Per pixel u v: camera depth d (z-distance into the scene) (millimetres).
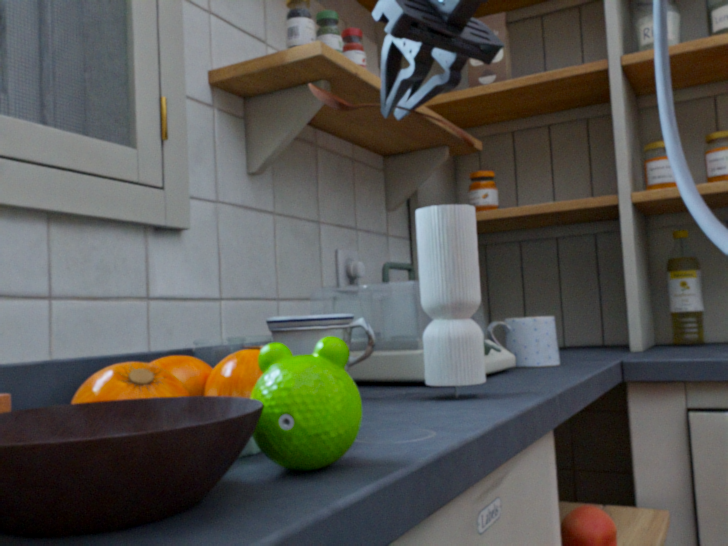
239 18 1176
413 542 478
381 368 992
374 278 1546
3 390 727
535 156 1865
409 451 503
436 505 482
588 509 967
